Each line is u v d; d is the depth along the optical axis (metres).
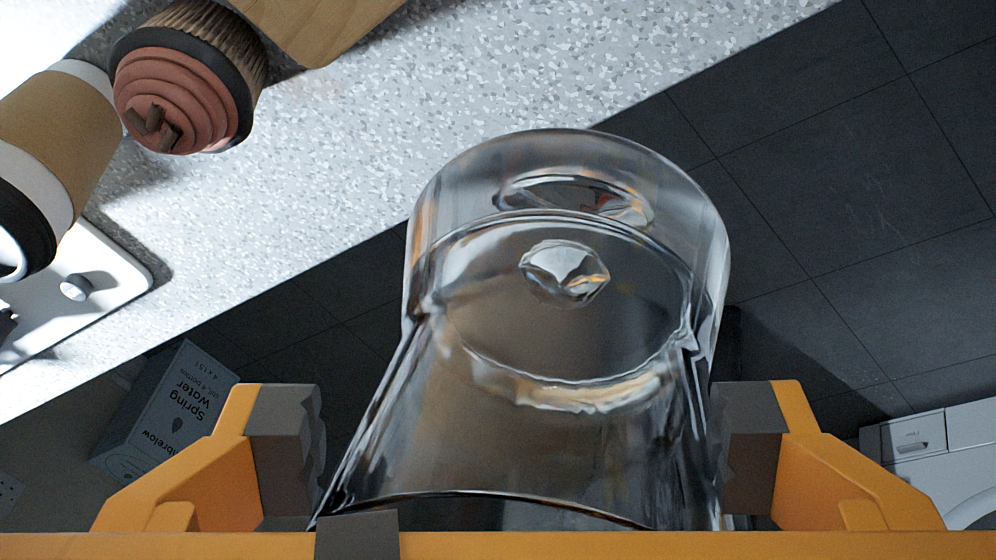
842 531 0.129
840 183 1.548
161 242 0.567
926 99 1.408
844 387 1.888
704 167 1.587
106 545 0.128
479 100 0.440
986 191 1.496
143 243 0.572
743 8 0.379
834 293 1.719
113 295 0.606
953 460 1.754
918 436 1.836
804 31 1.376
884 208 1.563
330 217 0.519
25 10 0.464
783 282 1.728
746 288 1.759
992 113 1.400
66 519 2.142
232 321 2.201
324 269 1.995
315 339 2.177
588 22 0.399
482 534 0.129
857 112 1.450
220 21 0.427
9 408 0.760
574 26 0.402
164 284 0.596
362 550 0.123
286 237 0.538
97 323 0.644
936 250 1.599
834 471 0.150
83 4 0.453
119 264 0.582
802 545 0.125
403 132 0.464
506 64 0.423
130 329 0.640
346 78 0.449
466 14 0.410
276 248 0.547
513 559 0.124
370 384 2.253
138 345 0.652
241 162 0.504
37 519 2.096
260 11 0.406
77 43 0.472
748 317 1.811
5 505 2.048
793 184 1.571
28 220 0.415
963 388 1.815
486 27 0.412
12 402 0.752
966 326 1.703
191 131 0.416
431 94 0.444
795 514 0.161
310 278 2.026
